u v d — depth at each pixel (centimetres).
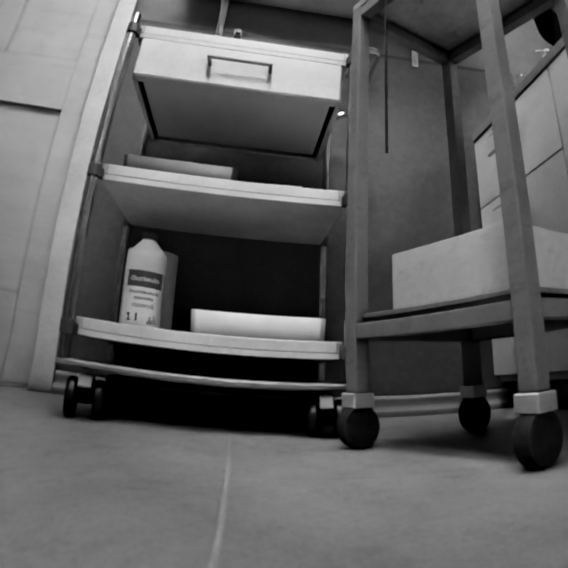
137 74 104.7
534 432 48.1
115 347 104.2
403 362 131.2
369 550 25.6
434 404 126.4
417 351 133.9
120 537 25.3
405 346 133.7
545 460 47.2
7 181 125.2
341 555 24.7
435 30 120.6
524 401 51.0
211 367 115.4
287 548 25.5
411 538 27.8
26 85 140.3
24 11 153.4
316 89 116.7
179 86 109.2
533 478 43.0
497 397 132.0
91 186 88.4
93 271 117.1
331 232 144.7
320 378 116.1
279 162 150.7
